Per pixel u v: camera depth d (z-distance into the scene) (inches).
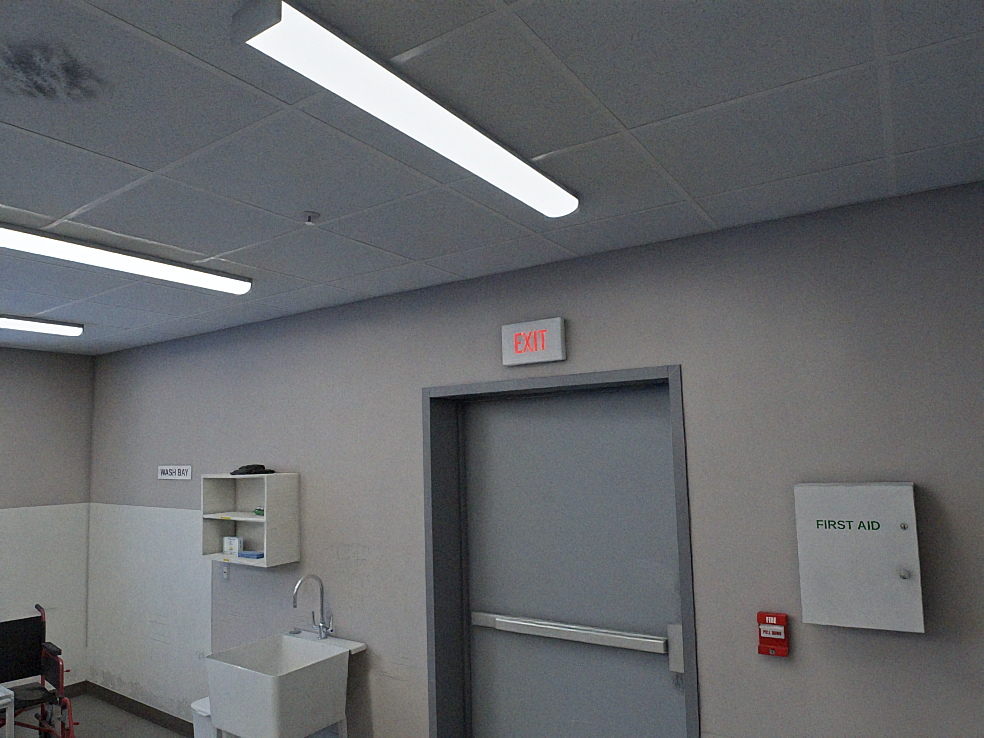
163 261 106.30
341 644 132.63
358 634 134.66
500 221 94.52
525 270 119.55
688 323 102.09
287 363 153.96
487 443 133.41
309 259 110.34
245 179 76.79
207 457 168.63
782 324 94.34
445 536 129.03
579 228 98.56
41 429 192.17
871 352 87.61
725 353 98.55
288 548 143.62
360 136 67.22
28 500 187.26
